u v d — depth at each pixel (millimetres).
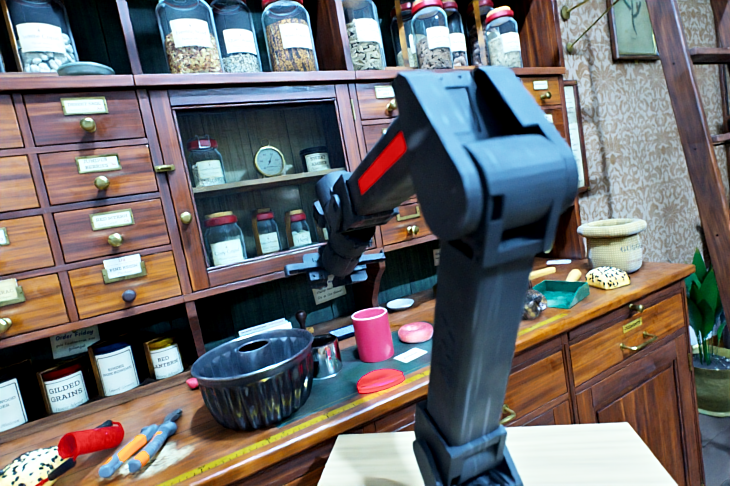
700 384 1737
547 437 511
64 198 731
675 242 2088
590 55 1765
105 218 760
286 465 619
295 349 792
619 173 1862
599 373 960
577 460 462
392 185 340
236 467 561
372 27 1001
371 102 1011
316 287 608
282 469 616
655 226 2005
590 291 1030
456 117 234
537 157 228
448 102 240
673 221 2078
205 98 836
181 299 820
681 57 1046
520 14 1397
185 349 965
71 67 727
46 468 590
